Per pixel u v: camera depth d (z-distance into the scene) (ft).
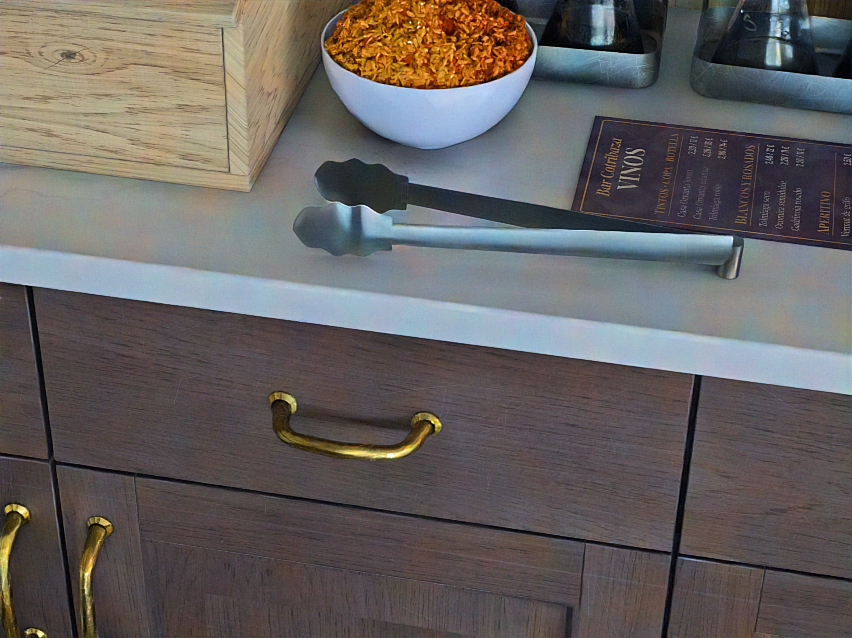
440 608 4.390
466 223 4.009
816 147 4.299
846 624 4.142
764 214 4.052
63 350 4.140
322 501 4.261
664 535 4.098
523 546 4.202
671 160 4.237
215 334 4.026
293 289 3.811
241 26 3.858
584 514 4.110
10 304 4.094
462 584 4.308
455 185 4.139
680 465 3.976
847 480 3.910
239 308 3.867
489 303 3.761
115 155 4.108
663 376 3.851
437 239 3.832
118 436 4.256
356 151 4.255
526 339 3.765
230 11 3.796
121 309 4.038
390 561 4.312
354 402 4.057
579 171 4.199
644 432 3.945
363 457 3.949
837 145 4.308
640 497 4.050
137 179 4.135
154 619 4.597
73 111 4.063
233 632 4.561
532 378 3.922
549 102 4.464
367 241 3.852
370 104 4.081
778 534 4.032
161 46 3.923
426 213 4.040
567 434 3.990
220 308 3.877
